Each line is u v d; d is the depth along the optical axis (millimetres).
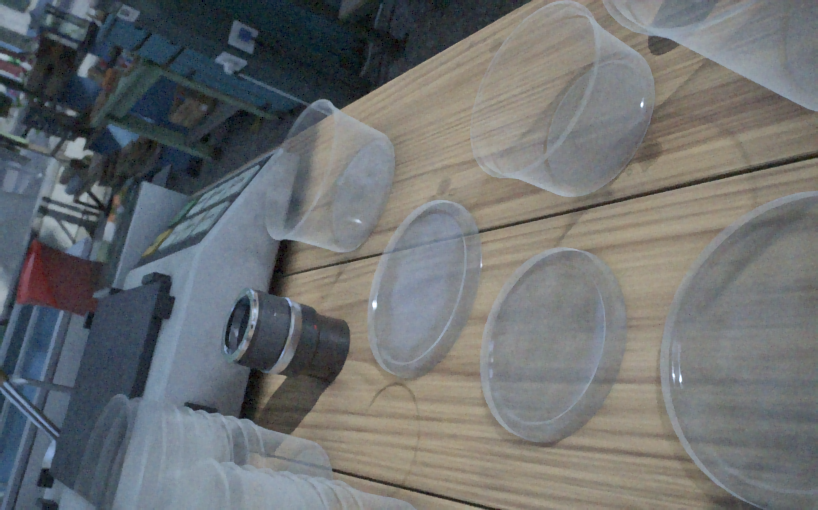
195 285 672
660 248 361
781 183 318
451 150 544
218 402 671
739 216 330
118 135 5343
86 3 16466
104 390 761
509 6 2227
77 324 1400
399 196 587
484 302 461
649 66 403
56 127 5701
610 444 352
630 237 379
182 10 2508
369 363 552
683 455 319
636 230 377
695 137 363
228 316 583
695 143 362
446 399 464
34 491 1333
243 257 698
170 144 4207
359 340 574
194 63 3122
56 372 1373
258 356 550
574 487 362
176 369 655
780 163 324
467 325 468
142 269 826
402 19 2817
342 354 580
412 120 606
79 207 7060
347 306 606
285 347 553
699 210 349
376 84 2841
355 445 535
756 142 334
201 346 669
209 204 778
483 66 541
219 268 685
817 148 309
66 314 1392
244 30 2579
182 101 4168
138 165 4670
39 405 1352
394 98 644
